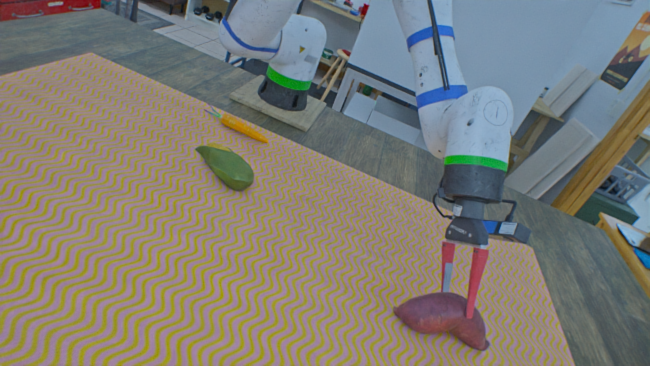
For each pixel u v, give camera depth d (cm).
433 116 78.6
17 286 48.5
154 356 47.8
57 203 61.2
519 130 429.9
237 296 59.4
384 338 62.7
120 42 118.7
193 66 123.1
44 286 49.8
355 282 70.8
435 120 76.9
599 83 313.7
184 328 52.2
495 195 64.1
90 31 117.6
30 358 42.6
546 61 199.6
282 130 109.1
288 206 81.9
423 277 78.7
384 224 89.1
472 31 200.5
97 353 45.6
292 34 103.7
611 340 83.8
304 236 76.0
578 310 88.7
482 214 66.4
